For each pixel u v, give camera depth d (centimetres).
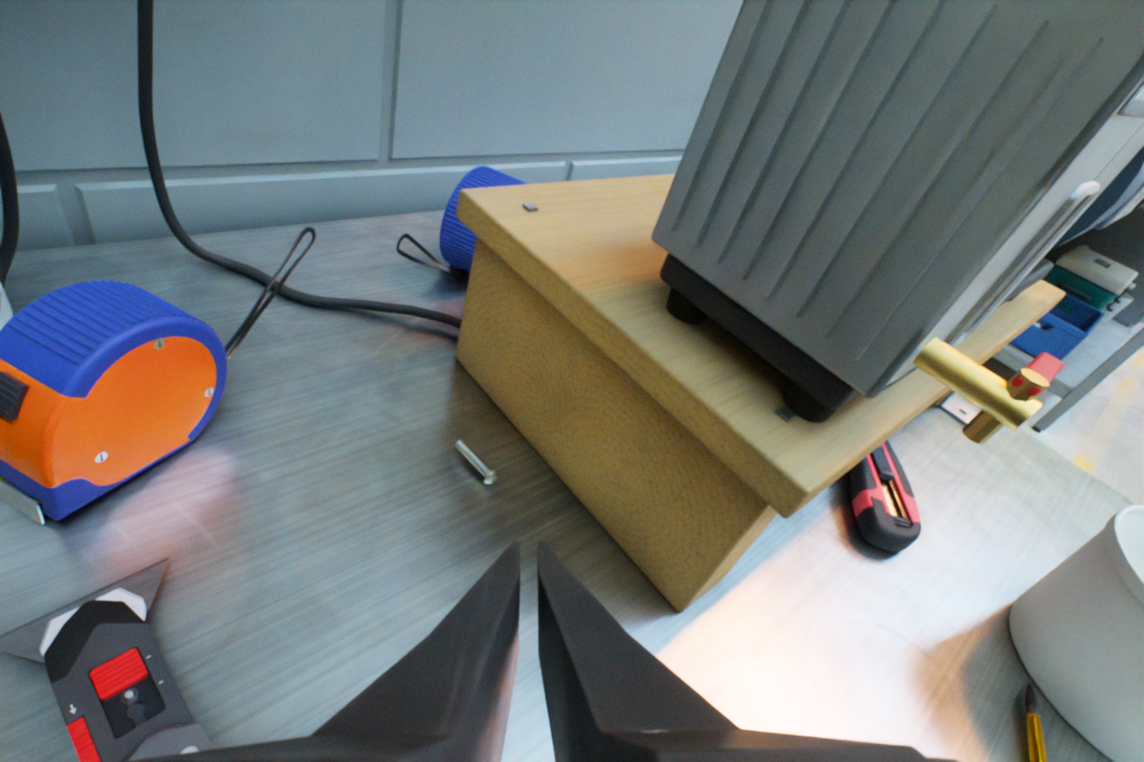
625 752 5.5
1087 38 13.8
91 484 25.0
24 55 32.5
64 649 20.3
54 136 35.6
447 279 47.2
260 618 24.3
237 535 26.7
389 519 29.4
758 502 23.7
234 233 44.5
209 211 44.0
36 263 36.7
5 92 33.0
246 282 40.5
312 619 24.8
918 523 36.6
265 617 24.4
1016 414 18.6
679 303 27.1
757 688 27.5
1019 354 229.2
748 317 23.8
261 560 26.1
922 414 50.2
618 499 30.6
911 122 16.9
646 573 30.5
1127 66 13.7
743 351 26.9
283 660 23.3
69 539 24.7
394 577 27.1
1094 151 16.1
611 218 34.5
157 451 27.7
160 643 22.7
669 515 28.0
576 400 31.0
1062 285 252.0
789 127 20.0
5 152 30.9
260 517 27.7
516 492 32.7
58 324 23.1
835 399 22.0
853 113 18.4
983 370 19.4
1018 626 33.6
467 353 38.5
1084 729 29.8
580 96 59.4
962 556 38.0
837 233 19.7
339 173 48.8
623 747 5.5
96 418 23.7
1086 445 232.1
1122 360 205.2
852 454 23.1
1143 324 369.4
